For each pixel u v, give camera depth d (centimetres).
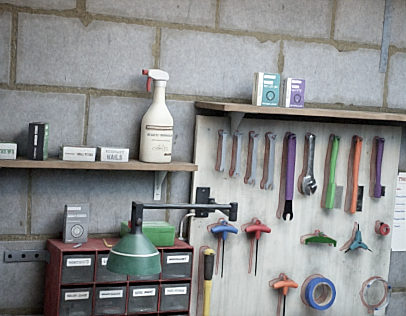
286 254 276.7
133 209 218.1
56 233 245.0
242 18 263.9
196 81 259.4
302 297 281.5
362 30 284.7
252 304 273.0
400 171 298.9
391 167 291.9
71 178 245.1
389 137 290.0
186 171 261.4
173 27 253.9
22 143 237.5
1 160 222.6
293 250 277.7
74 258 247.5
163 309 247.0
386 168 291.0
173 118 257.3
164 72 246.0
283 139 271.1
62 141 242.6
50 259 239.3
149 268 214.0
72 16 239.7
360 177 286.5
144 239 217.0
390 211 293.9
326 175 280.1
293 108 251.9
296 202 276.1
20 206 239.3
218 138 260.5
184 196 262.0
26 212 240.3
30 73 236.2
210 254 259.4
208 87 261.4
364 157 286.3
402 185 299.6
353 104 286.6
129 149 252.1
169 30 253.4
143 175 255.1
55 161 229.7
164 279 244.2
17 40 233.6
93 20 242.6
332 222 283.4
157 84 245.3
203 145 258.5
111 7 244.5
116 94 248.3
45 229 243.3
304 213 278.0
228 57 263.3
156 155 245.4
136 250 213.8
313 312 284.2
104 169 249.3
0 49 231.8
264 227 267.3
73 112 243.1
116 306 240.5
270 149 265.9
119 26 246.3
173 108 257.0
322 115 255.3
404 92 295.7
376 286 295.0
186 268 251.2
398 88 294.3
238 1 262.6
